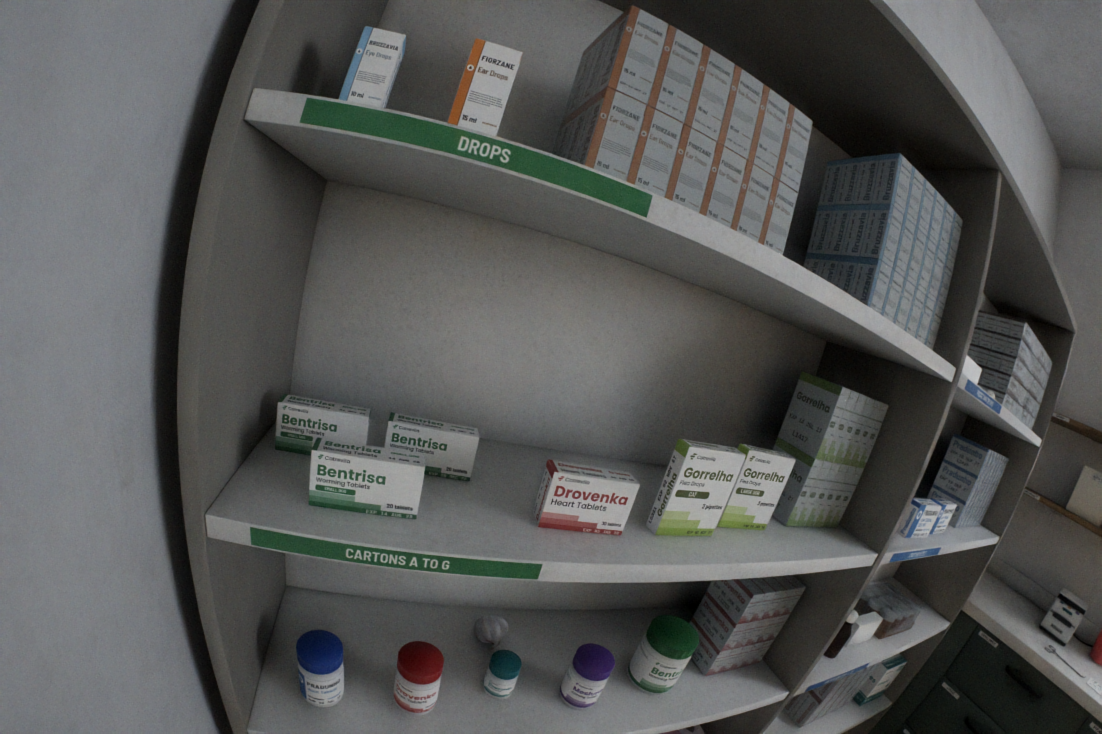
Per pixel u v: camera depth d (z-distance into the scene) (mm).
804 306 422
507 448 586
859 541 580
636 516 492
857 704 989
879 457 583
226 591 320
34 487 122
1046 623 772
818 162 600
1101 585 724
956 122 364
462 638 611
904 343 415
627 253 503
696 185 351
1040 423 768
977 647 866
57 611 131
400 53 248
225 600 317
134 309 201
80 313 148
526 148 256
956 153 425
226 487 309
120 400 201
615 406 638
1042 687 615
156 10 114
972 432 980
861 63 367
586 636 687
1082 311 929
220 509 282
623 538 436
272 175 279
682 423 681
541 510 412
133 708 192
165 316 243
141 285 203
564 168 266
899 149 507
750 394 702
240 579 362
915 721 965
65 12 62
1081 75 501
